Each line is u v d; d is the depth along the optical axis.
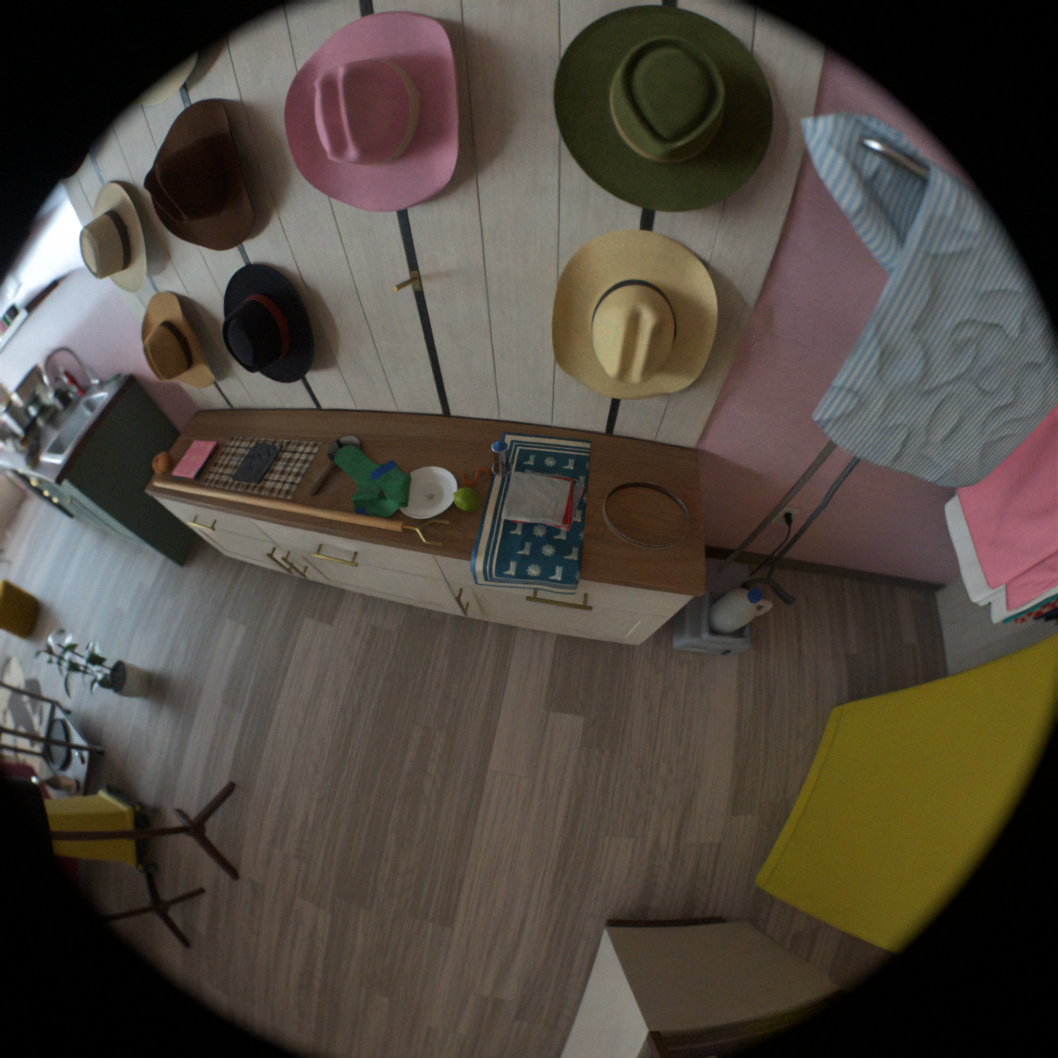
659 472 0.975
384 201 0.532
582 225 0.565
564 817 1.078
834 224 0.406
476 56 0.299
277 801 1.077
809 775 1.019
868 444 0.446
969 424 0.322
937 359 0.280
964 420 0.323
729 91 0.263
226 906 0.783
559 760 1.185
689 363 0.731
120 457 1.145
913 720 0.680
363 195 0.520
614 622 1.144
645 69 0.233
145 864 0.747
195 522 1.222
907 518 0.985
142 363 1.047
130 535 1.406
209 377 1.004
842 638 1.305
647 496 0.937
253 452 1.083
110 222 0.423
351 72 0.253
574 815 1.080
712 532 1.385
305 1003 0.575
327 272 0.714
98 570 1.614
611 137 0.382
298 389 1.092
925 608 1.305
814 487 1.025
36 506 2.031
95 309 0.763
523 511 0.905
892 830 0.497
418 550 0.909
